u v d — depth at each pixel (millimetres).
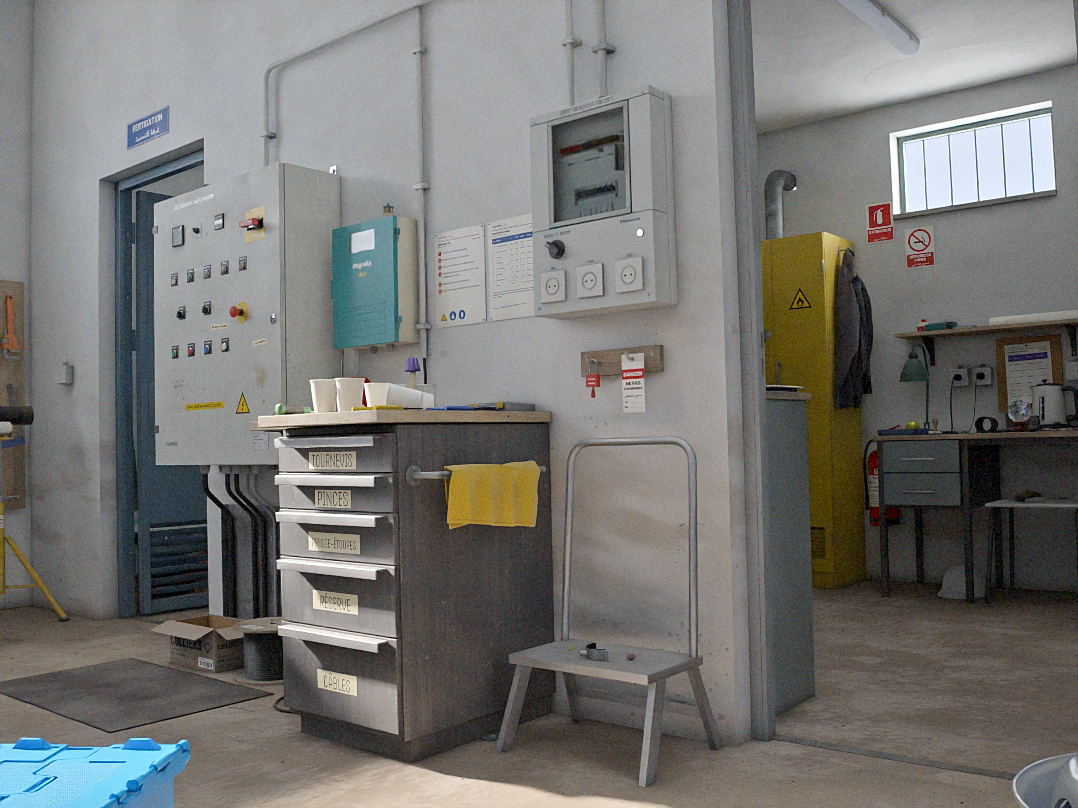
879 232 5250
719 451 2522
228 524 3847
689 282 2584
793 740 2509
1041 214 4742
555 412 2861
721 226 2532
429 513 2489
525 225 2937
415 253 3221
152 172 4461
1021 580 4780
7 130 5020
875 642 3669
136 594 4797
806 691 2903
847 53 4493
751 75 2626
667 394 2623
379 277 3186
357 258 3256
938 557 5037
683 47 2603
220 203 3498
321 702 2568
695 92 2579
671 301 2577
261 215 3338
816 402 5030
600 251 2631
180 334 3652
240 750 2541
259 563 3755
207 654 3458
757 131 5645
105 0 4623
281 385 3258
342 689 2514
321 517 2521
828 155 5441
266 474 3739
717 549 2522
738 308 2582
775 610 2770
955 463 4463
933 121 5076
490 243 3025
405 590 2416
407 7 3226
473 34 3087
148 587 4642
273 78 3751
